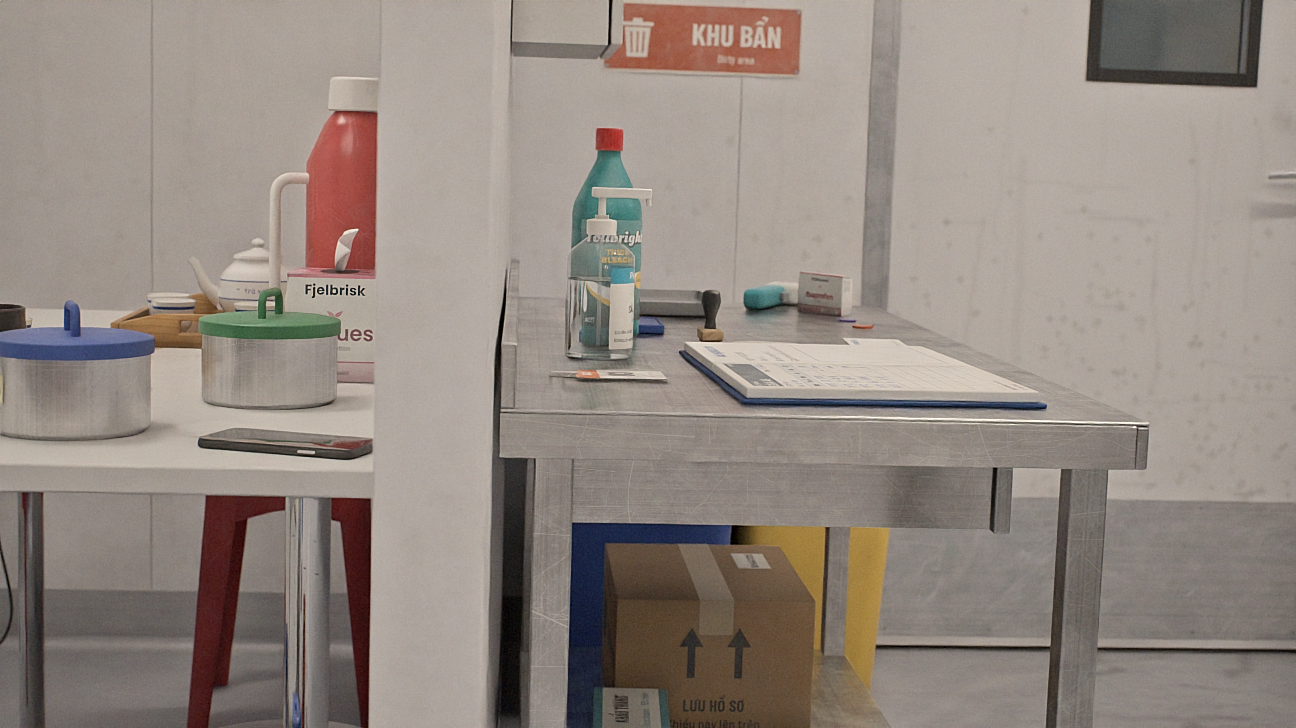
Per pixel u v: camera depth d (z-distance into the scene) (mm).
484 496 1264
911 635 3735
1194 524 3753
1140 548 3750
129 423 1610
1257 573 3776
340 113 2211
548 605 1625
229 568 3283
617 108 3500
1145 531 3747
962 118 3619
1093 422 1632
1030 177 3644
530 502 2869
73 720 3095
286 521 1547
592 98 3494
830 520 2053
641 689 2425
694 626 2469
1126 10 5264
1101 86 3633
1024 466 1631
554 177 3506
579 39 2395
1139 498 3739
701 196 3532
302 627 1548
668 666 2473
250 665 3459
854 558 3288
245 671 3418
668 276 3545
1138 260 3681
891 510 2057
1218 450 3740
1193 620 3777
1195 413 3727
